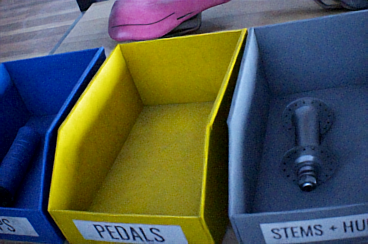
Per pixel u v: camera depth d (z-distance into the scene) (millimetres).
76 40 992
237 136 501
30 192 635
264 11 877
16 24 1846
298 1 873
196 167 597
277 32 624
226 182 523
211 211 480
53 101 767
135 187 595
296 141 537
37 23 1791
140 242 504
